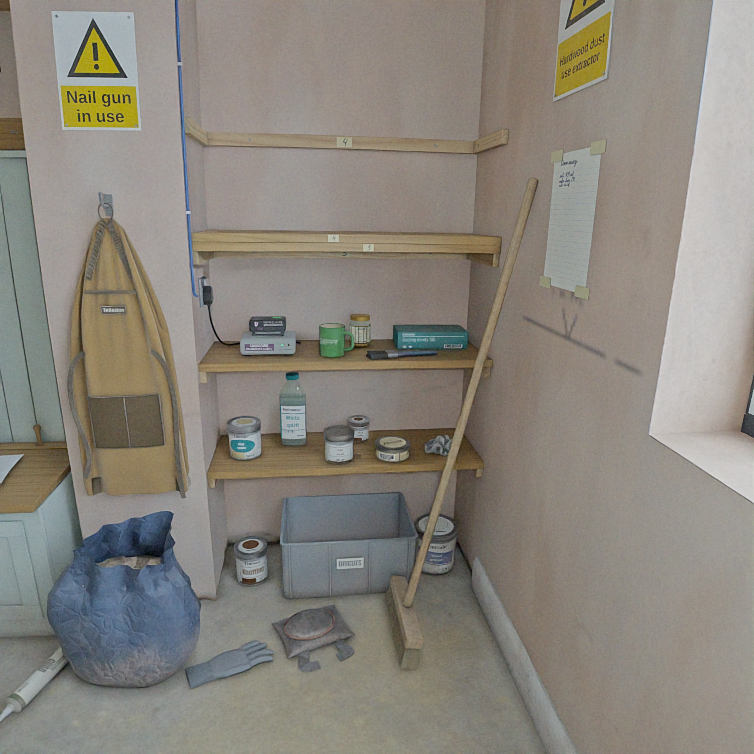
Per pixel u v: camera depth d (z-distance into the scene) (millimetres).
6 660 1519
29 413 1854
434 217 1852
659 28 855
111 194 1412
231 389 1934
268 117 1697
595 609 1101
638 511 953
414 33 1679
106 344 1473
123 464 1577
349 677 1513
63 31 1289
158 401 1530
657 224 885
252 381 1935
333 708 1412
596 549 1098
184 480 1617
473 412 1915
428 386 2025
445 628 1707
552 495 1299
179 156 1409
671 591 862
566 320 1214
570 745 1187
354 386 1989
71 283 1464
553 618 1296
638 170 932
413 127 1760
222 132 1675
